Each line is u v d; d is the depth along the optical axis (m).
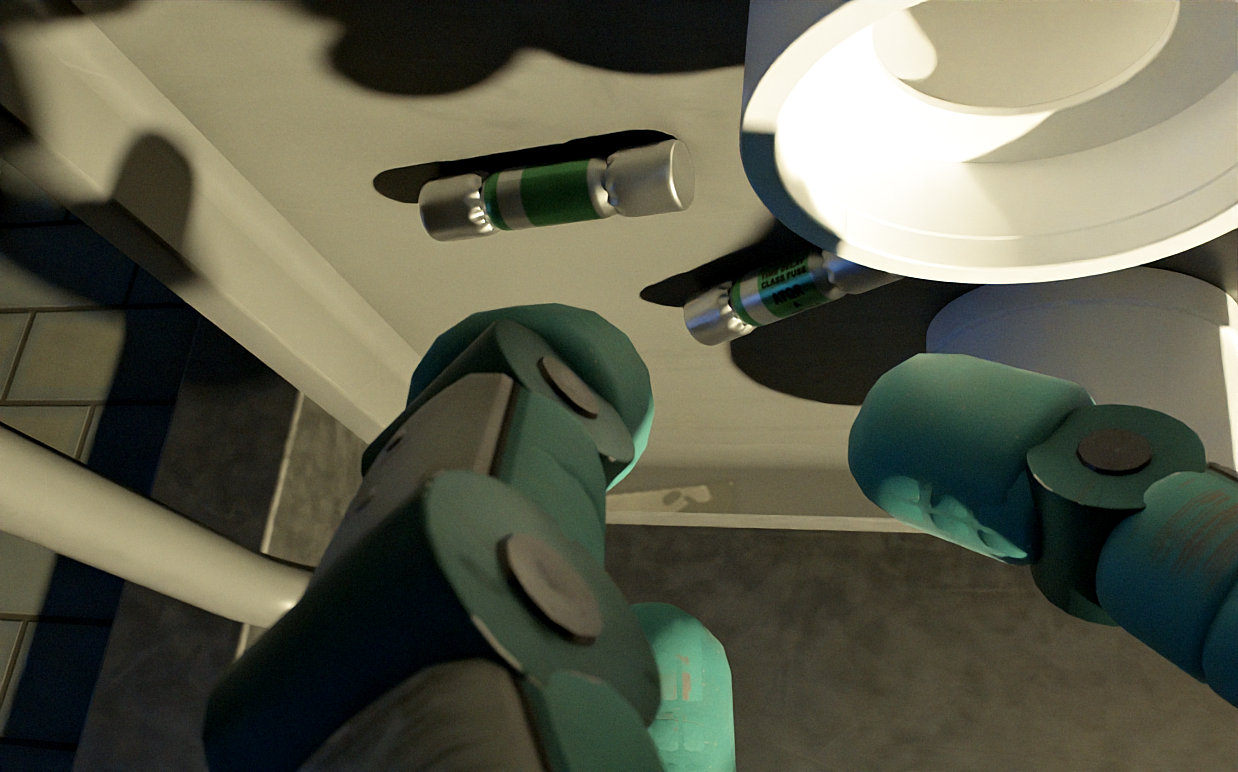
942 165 0.159
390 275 0.272
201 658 0.420
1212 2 0.126
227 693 0.062
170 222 0.224
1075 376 0.226
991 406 0.122
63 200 0.210
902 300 0.256
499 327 0.095
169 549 0.299
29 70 0.190
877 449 0.129
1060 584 0.118
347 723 0.055
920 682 0.414
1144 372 0.224
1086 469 0.113
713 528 0.459
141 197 0.216
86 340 0.516
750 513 0.348
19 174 0.574
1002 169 0.157
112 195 0.209
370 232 0.253
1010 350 0.236
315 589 0.063
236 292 0.245
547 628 0.059
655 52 0.187
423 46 0.192
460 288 0.274
